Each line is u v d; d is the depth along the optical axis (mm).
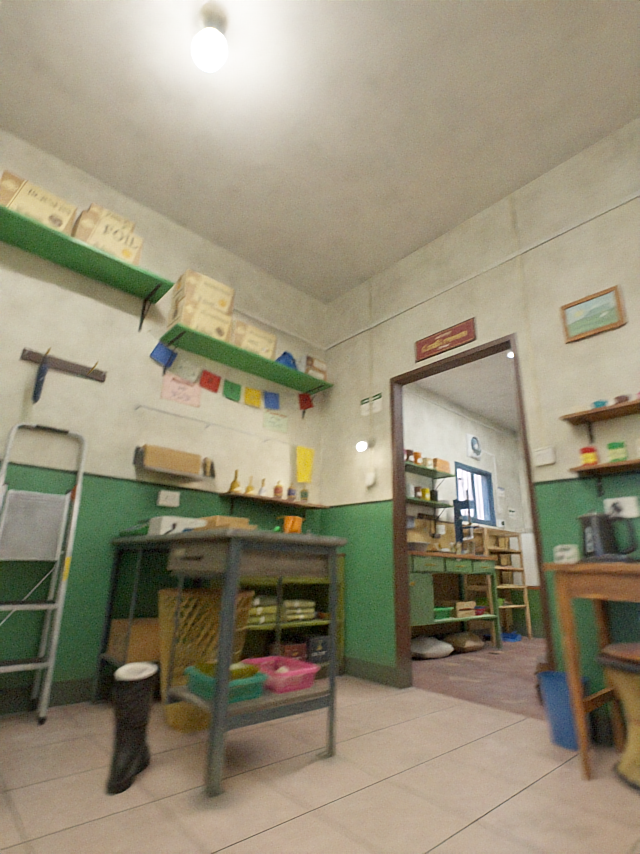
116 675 1523
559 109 2391
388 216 3149
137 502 2658
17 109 2479
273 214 3162
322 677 2902
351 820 1272
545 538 2283
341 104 2399
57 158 2773
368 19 2025
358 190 2941
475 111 2415
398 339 3400
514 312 2712
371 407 3434
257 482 3269
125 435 2694
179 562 1881
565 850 1163
